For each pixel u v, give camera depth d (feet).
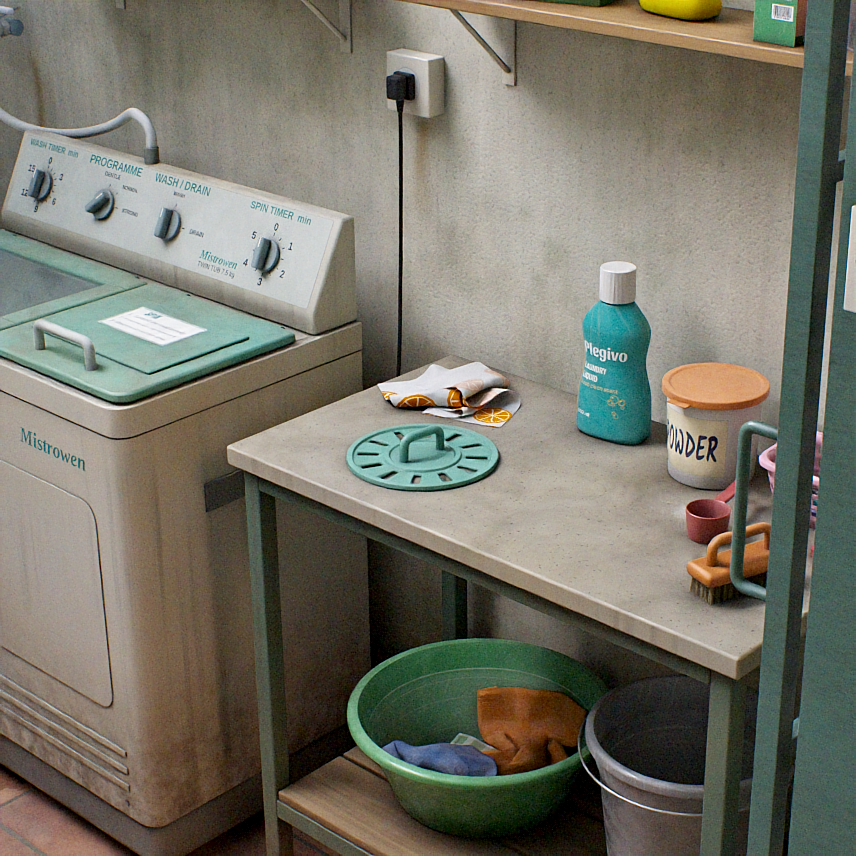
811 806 5.479
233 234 9.145
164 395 8.136
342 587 9.409
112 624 8.533
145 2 9.821
